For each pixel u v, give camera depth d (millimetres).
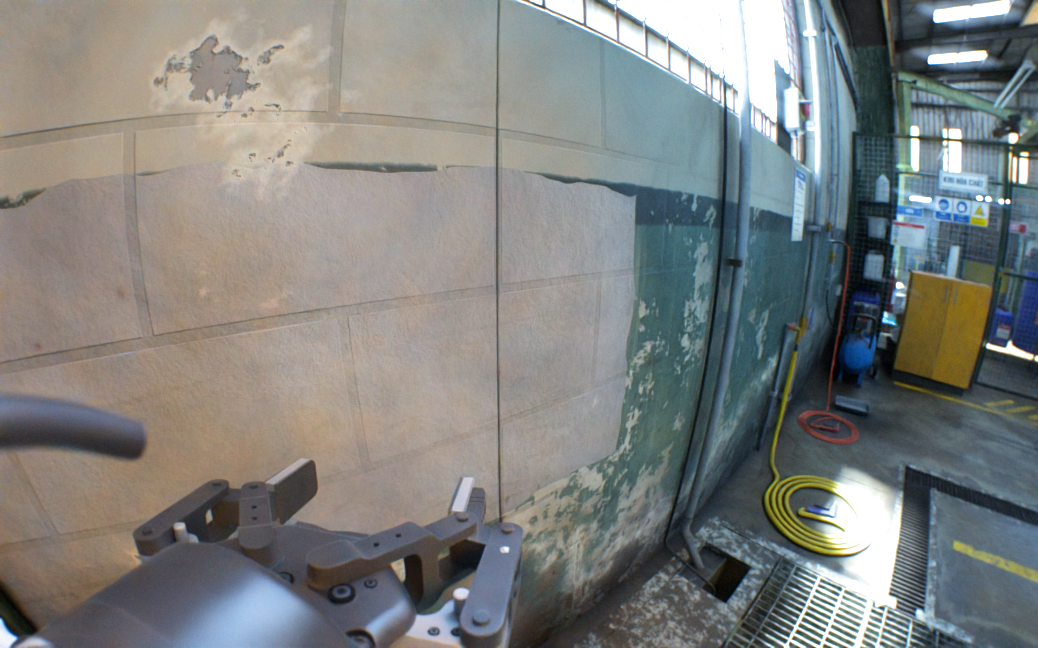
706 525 1213
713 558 1080
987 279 2621
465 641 78
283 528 114
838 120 1832
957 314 1759
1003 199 1484
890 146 2697
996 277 1624
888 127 2660
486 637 77
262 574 63
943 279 1834
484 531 136
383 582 95
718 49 880
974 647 400
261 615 53
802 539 1032
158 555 57
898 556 821
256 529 99
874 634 603
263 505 118
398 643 81
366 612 81
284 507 150
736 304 898
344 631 73
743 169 818
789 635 709
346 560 93
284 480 153
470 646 77
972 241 2705
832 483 1282
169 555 57
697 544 1129
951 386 1835
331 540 113
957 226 2848
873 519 1007
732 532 1158
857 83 2797
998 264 1598
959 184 1777
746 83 758
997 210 2347
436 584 118
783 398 1508
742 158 814
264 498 123
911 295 2072
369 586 92
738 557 1039
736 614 822
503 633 83
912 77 4120
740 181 833
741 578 1035
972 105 3762
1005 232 1517
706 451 1010
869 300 2716
